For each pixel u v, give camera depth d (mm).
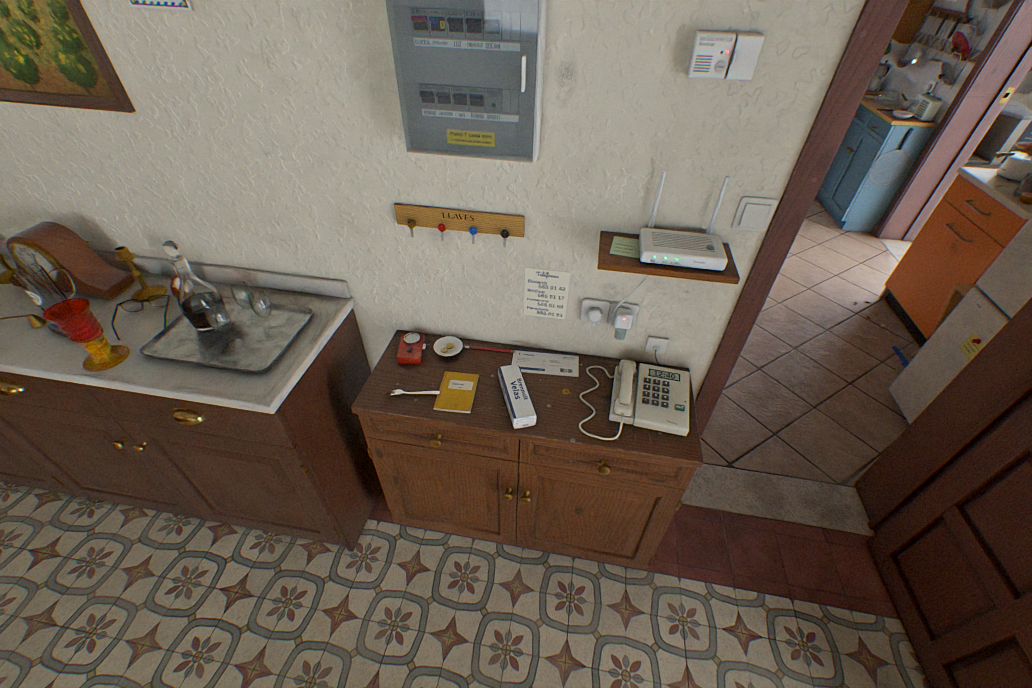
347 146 1163
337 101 1094
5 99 1229
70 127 1272
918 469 1695
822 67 889
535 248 1259
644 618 1626
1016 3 2757
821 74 896
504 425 1256
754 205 1067
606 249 1116
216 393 1167
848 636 1599
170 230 1450
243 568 1732
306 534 1693
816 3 831
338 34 1000
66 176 1384
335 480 1560
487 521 1636
